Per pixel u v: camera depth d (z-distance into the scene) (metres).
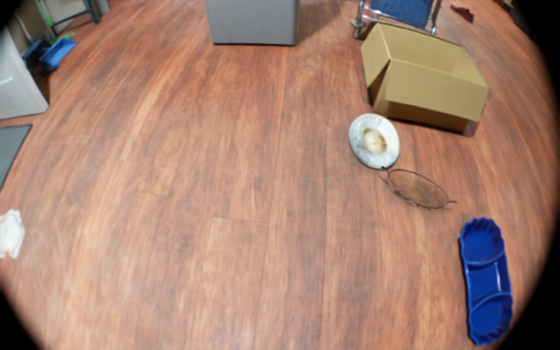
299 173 0.658
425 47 0.752
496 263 0.458
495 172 0.629
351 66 0.913
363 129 0.698
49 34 1.408
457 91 0.593
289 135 0.728
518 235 0.497
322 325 0.451
